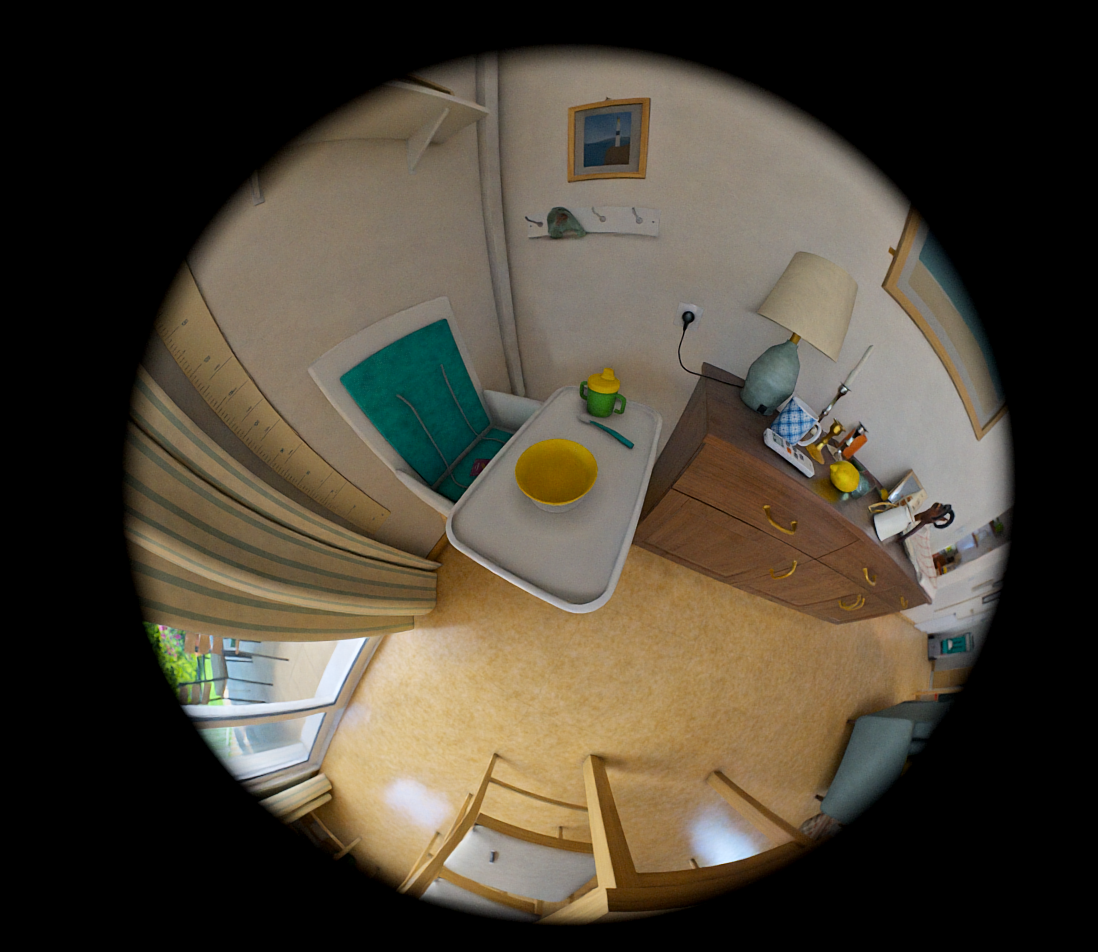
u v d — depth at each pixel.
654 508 0.593
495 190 0.221
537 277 0.538
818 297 0.103
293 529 0.230
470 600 0.837
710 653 0.666
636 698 0.584
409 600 0.601
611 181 0.177
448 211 0.217
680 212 0.202
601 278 0.472
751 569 0.572
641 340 0.596
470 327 0.591
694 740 0.397
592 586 0.248
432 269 0.337
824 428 0.393
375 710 0.391
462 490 0.522
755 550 0.481
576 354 0.761
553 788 0.287
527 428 0.410
